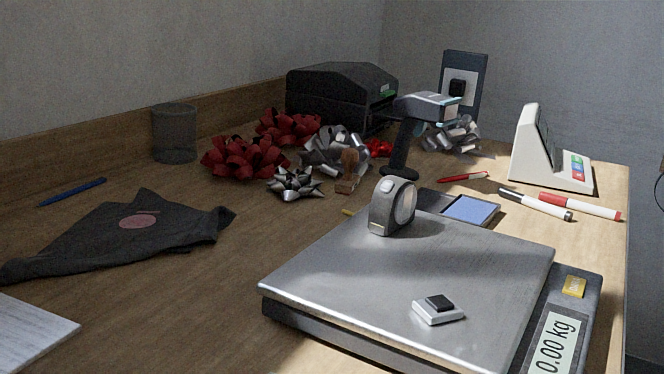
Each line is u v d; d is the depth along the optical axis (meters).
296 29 1.486
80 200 0.861
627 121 1.727
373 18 1.916
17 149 0.825
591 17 1.691
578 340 0.561
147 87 1.058
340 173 1.066
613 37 1.680
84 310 0.601
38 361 0.523
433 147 1.227
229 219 0.818
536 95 1.826
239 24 1.264
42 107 0.871
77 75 0.914
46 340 0.441
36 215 0.802
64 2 0.863
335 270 0.623
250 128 1.303
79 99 0.928
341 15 1.699
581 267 0.784
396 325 0.535
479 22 1.841
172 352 0.549
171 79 1.110
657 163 1.723
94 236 0.748
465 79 1.329
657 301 1.840
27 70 0.834
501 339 0.527
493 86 1.880
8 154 0.814
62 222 0.788
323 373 0.538
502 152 1.282
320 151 1.055
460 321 0.549
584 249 0.839
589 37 1.709
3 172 0.814
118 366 0.525
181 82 1.138
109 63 0.966
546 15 1.745
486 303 0.584
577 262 0.797
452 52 1.325
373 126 1.290
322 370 0.542
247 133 1.263
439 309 0.542
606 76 1.718
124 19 0.973
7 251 0.703
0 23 0.782
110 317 0.593
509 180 1.104
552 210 0.944
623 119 1.731
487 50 1.855
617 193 1.083
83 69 0.922
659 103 1.675
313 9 1.542
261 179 1.004
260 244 0.773
